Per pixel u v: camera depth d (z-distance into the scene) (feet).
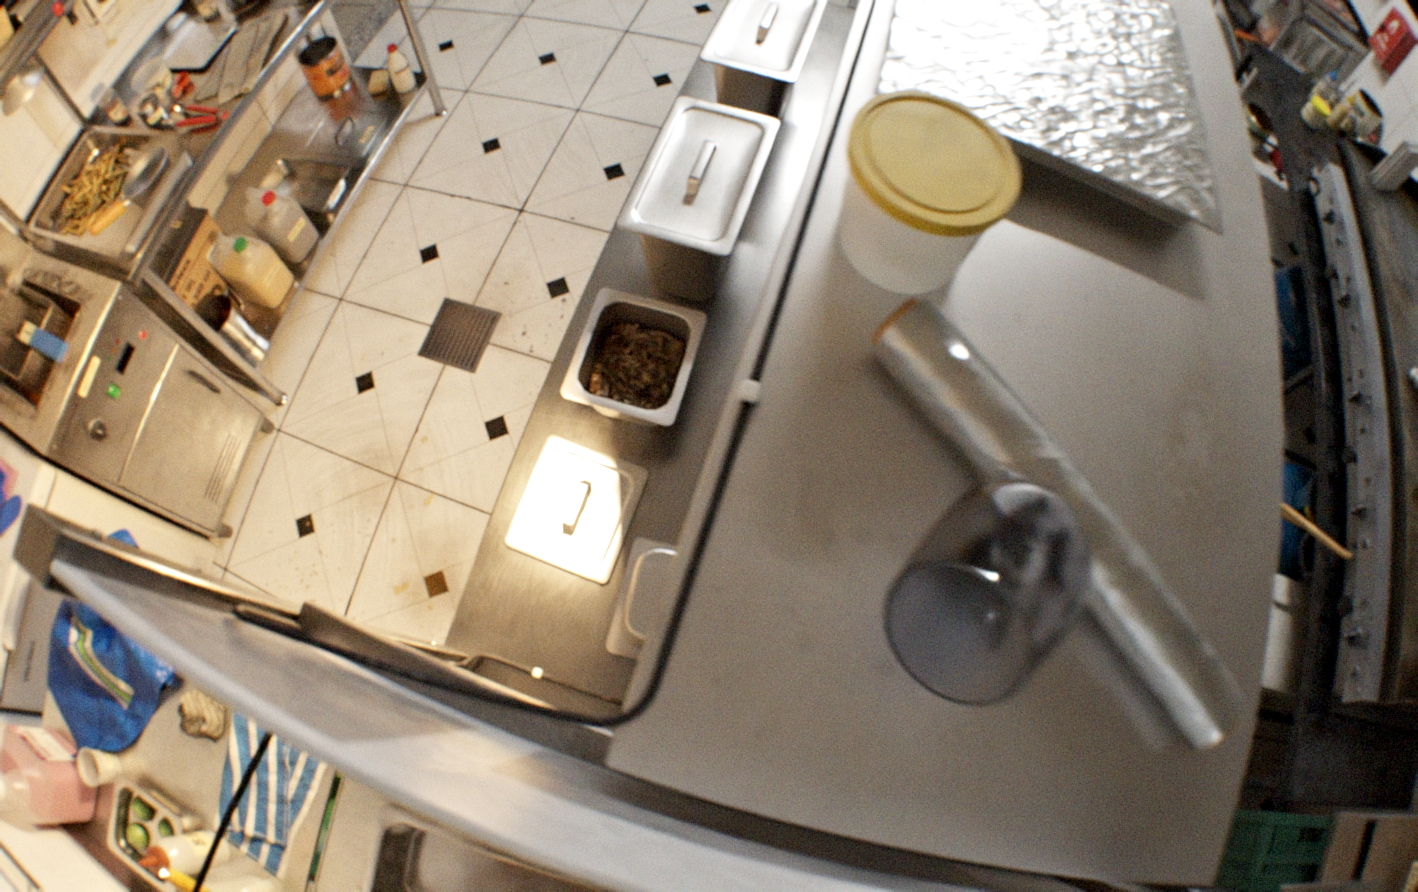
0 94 2.413
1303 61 6.666
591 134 7.703
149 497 4.806
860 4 1.836
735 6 3.801
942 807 1.228
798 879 0.999
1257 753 5.801
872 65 1.750
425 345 6.887
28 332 3.376
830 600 1.343
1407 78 4.988
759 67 3.631
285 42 4.627
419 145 7.656
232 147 6.591
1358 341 4.277
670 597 1.337
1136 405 1.480
